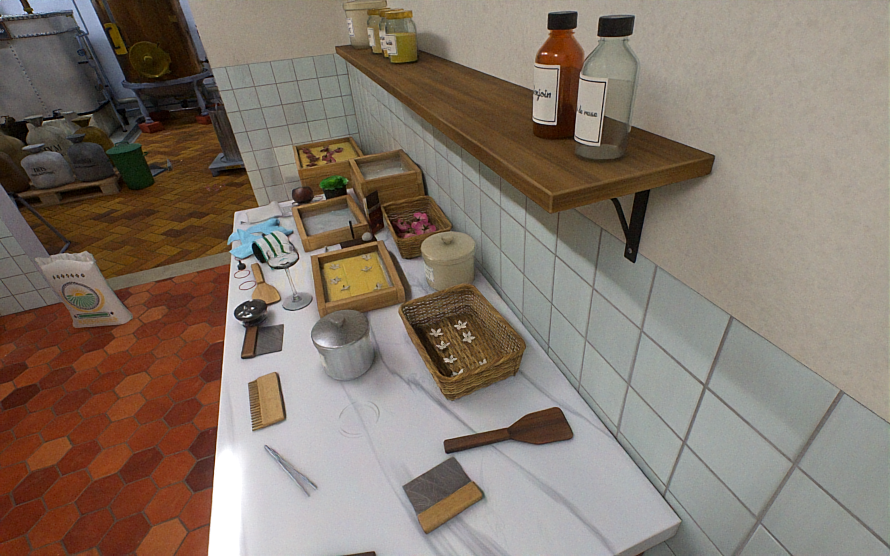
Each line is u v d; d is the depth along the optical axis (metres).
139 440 2.018
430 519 0.739
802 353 0.472
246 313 1.193
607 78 0.457
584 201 0.470
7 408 2.233
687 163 0.497
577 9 0.666
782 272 0.470
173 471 1.875
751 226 0.490
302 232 1.560
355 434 0.909
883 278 0.386
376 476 0.829
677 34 0.516
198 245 3.546
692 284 0.592
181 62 6.359
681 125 0.543
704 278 0.570
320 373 1.058
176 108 7.796
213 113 4.610
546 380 0.994
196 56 6.619
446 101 0.805
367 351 1.028
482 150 0.585
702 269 0.569
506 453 0.851
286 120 2.926
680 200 0.574
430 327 1.161
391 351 1.104
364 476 0.830
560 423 0.888
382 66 1.176
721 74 0.478
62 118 6.066
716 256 0.544
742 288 0.521
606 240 0.745
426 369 1.046
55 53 5.717
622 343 0.777
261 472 0.851
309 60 2.796
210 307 2.836
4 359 2.547
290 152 3.036
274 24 2.635
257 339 1.166
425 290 1.309
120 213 4.181
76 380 2.366
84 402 2.233
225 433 0.932
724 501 0.640
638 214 0.648
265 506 0.795
